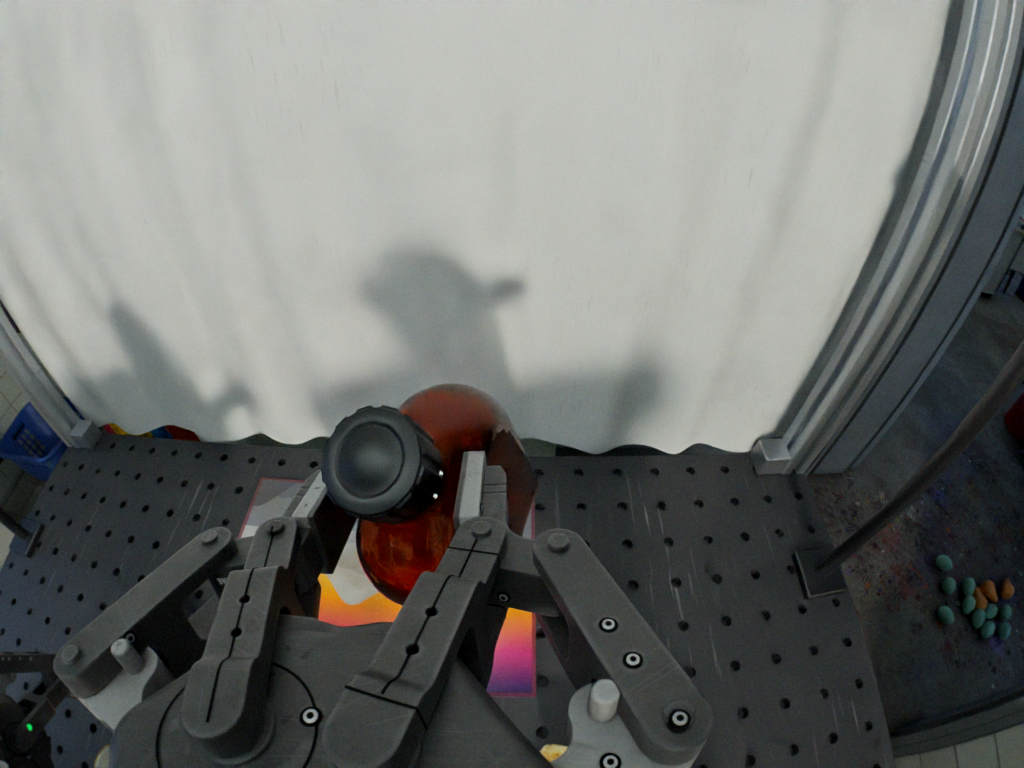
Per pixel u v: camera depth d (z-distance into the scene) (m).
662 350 0.472
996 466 1.526
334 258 0.402
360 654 0.072
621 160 0.327
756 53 0.258
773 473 0.547
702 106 0.288
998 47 0.160
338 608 0.424
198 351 0.477
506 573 0.099
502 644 0.404
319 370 0.490
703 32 0.246
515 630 0.415
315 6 0.243
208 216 0.353
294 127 0.307
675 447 0.570
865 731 0.301
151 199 0.342
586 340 0.463
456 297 0.418
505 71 0.284
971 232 0.806
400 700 0.056
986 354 2.195
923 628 1.070
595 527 0.505
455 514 0.113
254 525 0.489
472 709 0.062
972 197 0.712
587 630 0.075
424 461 0.116
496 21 0.256
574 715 0.065
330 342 0.467
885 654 1.038
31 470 1.364
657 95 0.282
